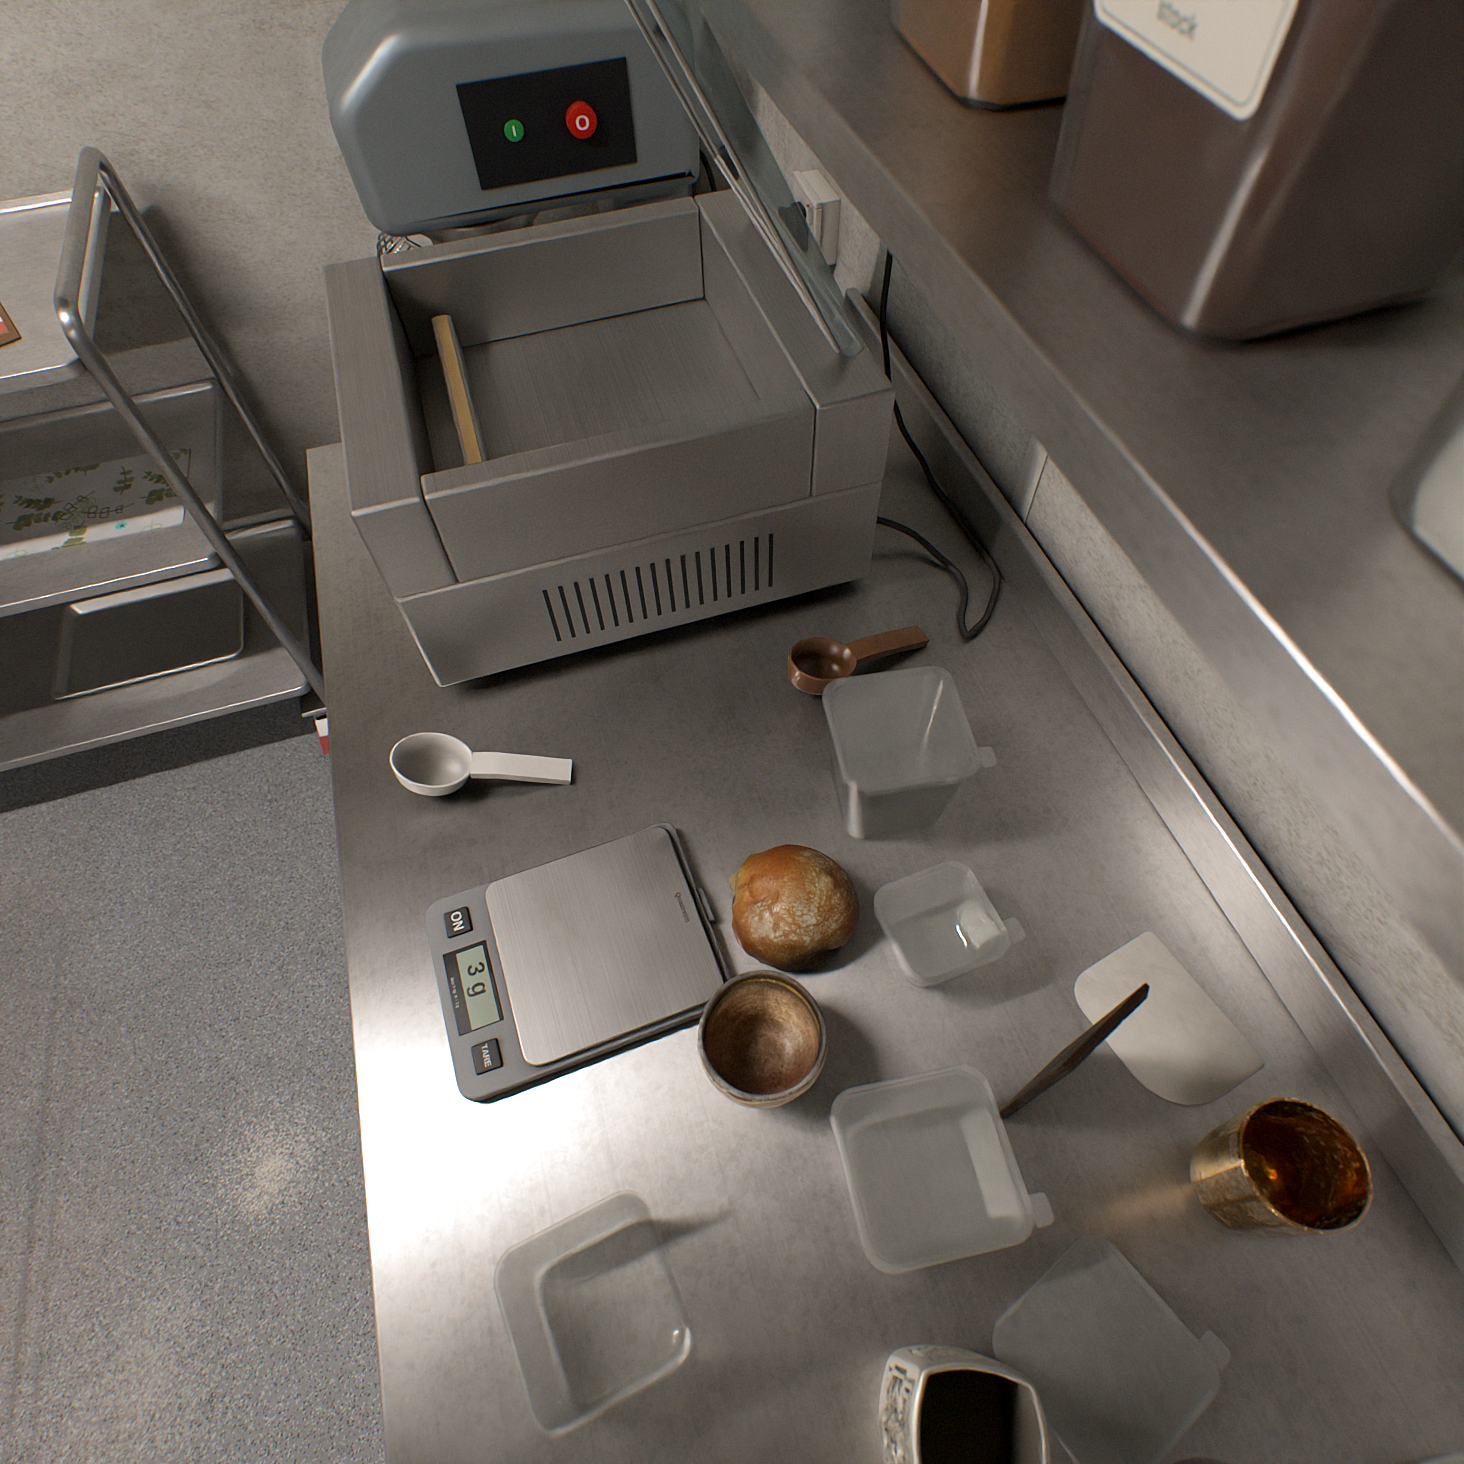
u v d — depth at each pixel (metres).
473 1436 0.553
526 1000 0.680
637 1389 0.563
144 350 1.680
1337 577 0.256
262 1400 1.298
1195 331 0.322
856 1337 0.575
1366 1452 0.537
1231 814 0.720
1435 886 0.219
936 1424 0.546
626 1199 0.622
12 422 1.656
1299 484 0.277
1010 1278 0.590
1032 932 0.719
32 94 1.347
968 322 0.359
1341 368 0.308
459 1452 0.549
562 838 0.777
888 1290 0.589
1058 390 0.313
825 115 0.435
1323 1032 0.647
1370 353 0.312
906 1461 0.469
